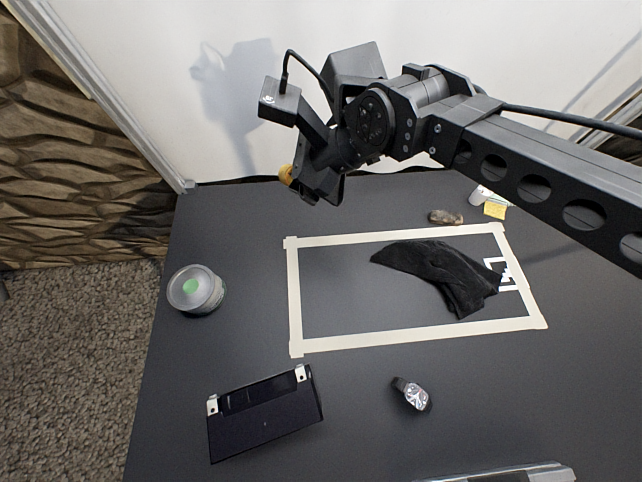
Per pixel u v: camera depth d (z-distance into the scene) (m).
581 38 0.493
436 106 0.192
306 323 0.584
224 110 0.567
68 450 1.090
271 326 0.580
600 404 0.524
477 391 0.530
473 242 0.688
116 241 1.260
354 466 0.471
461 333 0.581
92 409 1.157
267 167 0.747
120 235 1.210
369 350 0.561
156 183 0.904
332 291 0.619
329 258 0.658
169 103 0.528
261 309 0.596
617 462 0.482
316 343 0.565
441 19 0.432
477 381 0.538
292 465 0.470
